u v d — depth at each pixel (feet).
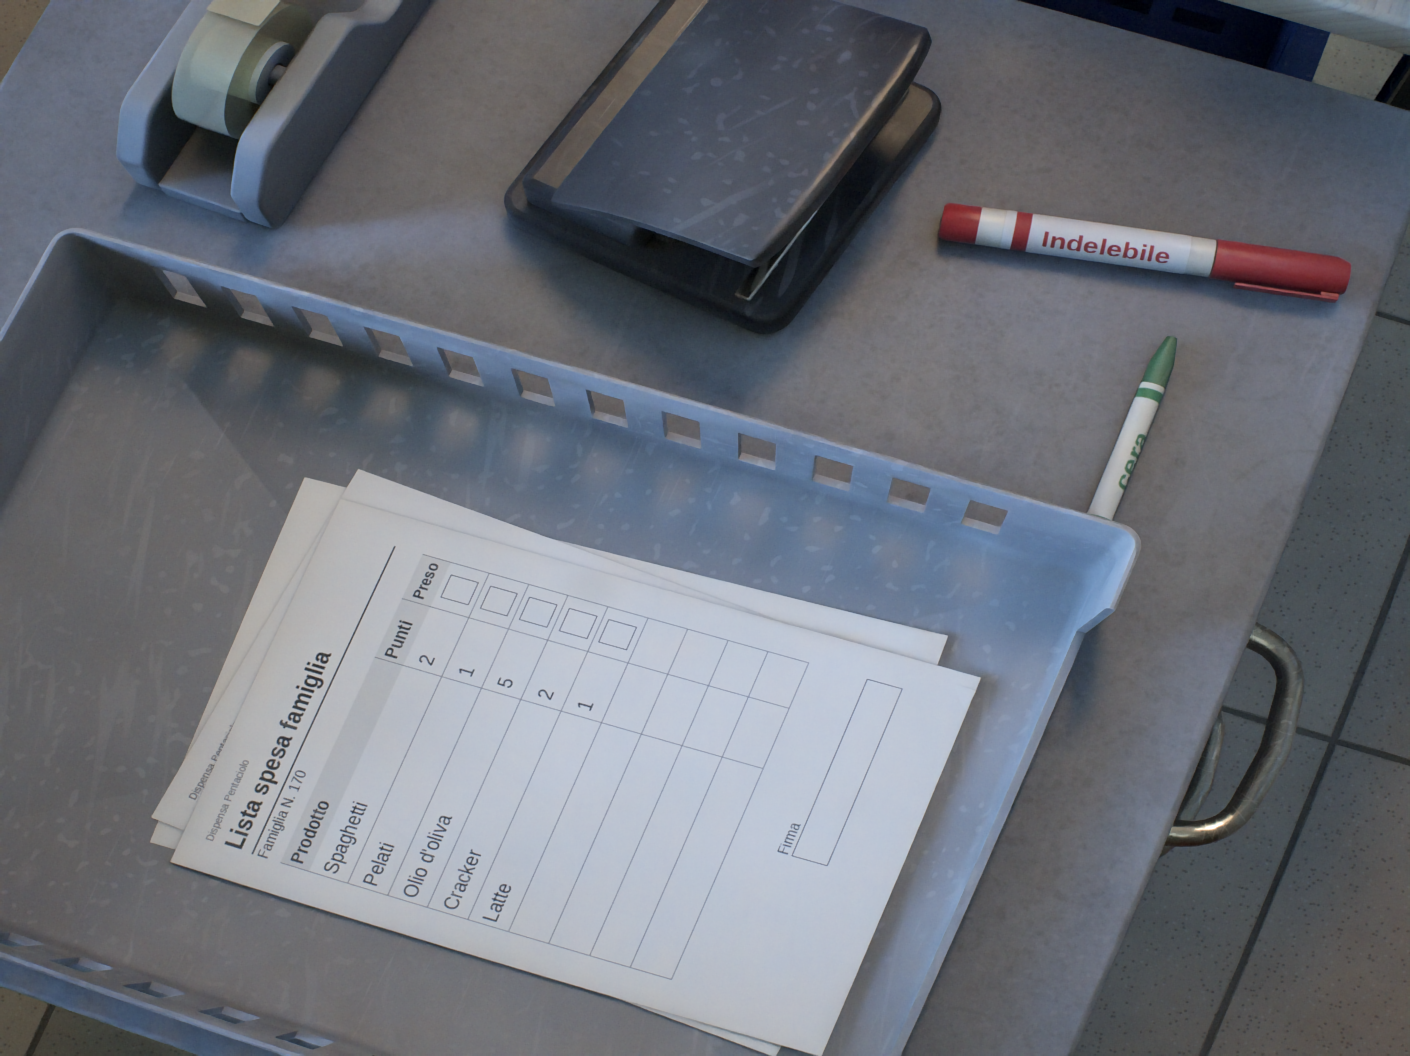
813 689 2.449
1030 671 2.454
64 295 2.463
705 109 2.432
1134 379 2.546
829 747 2.433
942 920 2.387
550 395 2.561
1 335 2.374
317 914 2.411
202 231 2.624
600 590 2.483
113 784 2.452
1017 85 2.639
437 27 2.680
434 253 2.607
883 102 2.379
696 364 2.565
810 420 2.545
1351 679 4.882
